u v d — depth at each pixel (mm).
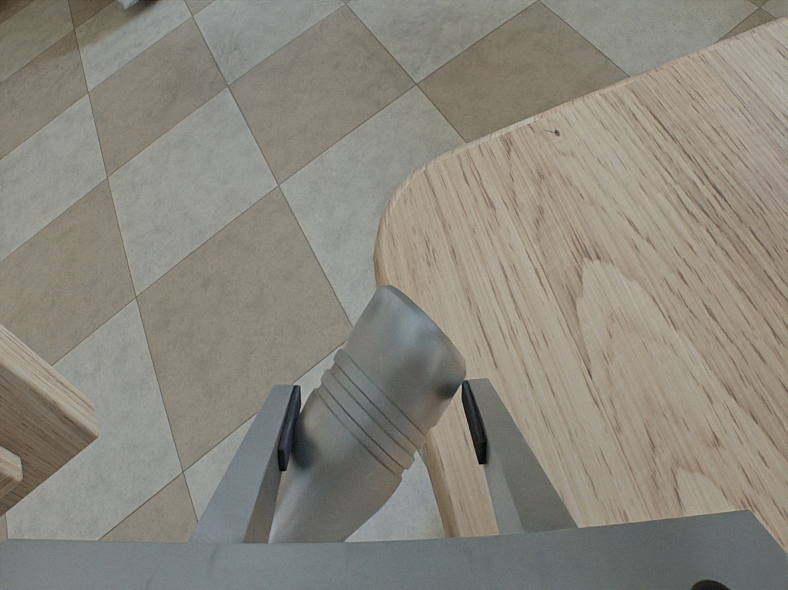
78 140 1160
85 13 1428
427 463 231
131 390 830
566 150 282
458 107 955
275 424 145
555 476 212
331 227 891
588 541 75
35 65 1363
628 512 200
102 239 997
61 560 71
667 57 916
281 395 162
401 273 268
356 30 1114
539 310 245
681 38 930
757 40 291
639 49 937
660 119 279
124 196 1038
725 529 75
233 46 1183
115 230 1000
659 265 242
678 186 259
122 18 1363
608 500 204
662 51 924
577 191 269
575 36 981
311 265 866
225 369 813
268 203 944
